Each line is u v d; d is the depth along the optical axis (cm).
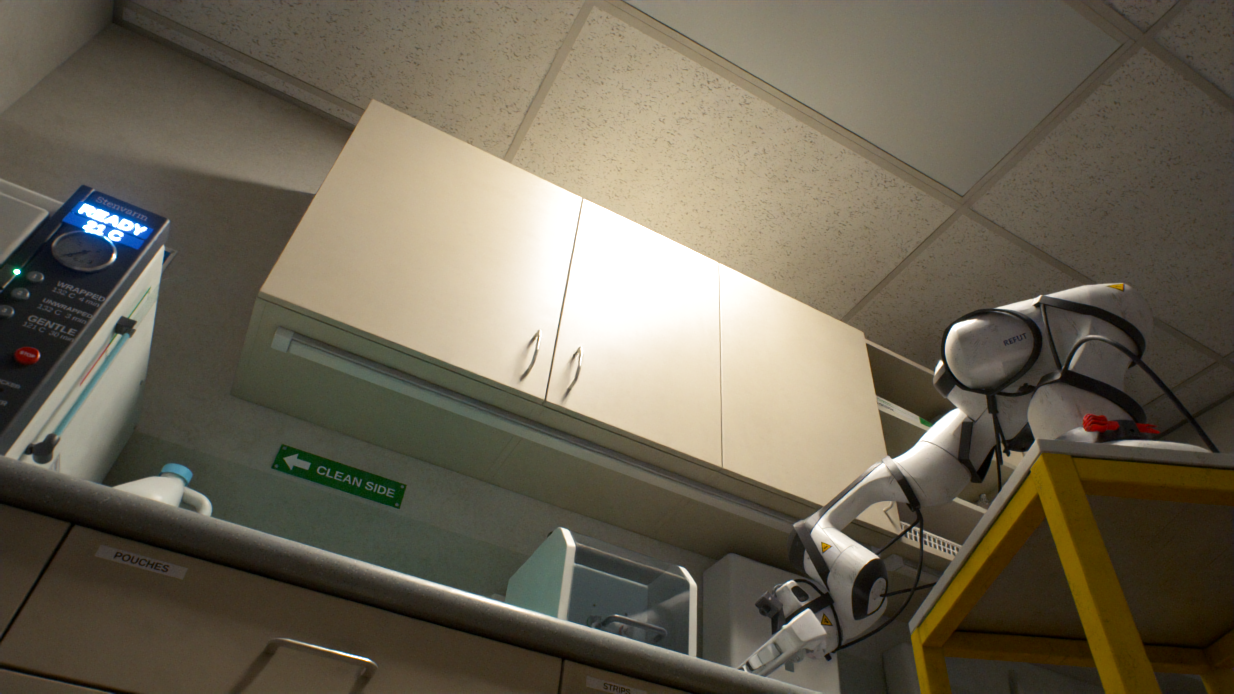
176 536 82.3
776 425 187.0
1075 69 201.7
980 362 105.6
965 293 258.4
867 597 131.8
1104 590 60.3
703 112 216.5
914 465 139.0
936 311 264.7
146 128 189.8
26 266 95.1
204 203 185.2
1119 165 221.3
